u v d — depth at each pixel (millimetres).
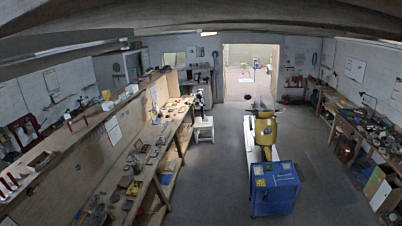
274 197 1912
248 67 11382
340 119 3118
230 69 10696
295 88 5818
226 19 658
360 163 2921
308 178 2713
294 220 1963
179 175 2674
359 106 3591
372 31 729
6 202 307
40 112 1840
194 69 5228
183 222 1850
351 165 2924
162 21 628
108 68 3552
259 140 2569
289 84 5741
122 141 1882
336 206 2106
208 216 1995
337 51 4471
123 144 1897
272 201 1854
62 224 703
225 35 4950
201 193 2368
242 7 647
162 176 2344
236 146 3584
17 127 1231
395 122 2494
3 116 1089
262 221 1966
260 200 1869
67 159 954
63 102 2457
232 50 10998
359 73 3557
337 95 4181
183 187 2437
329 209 2077
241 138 3873
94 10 553
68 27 550
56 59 222
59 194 776
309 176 2756
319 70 5660
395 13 146
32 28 491
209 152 3346
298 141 3779
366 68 3313
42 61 186
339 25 707
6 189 359
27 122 1426
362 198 2168
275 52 5800
